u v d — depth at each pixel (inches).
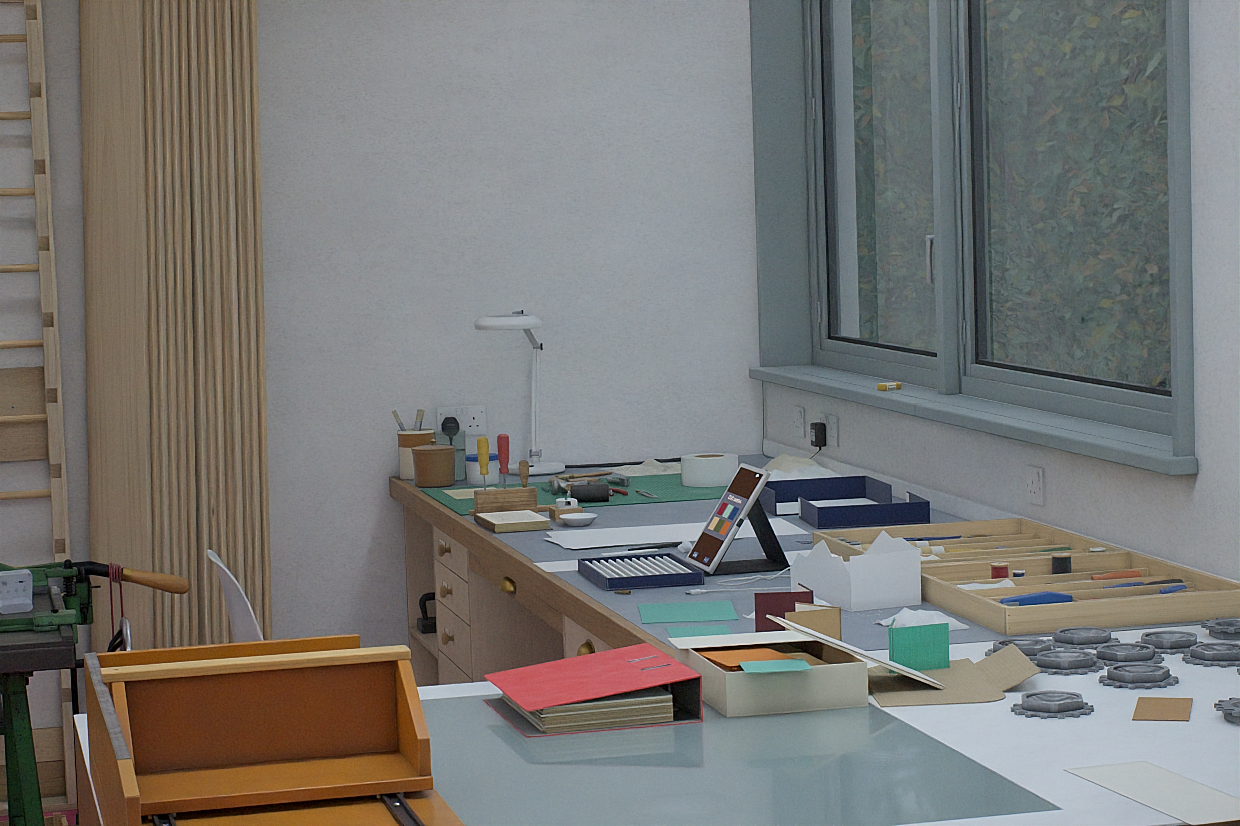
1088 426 235.93
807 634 172.43
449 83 308.35
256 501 297.45
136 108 291.93
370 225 307.45
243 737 151.79
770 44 313.46
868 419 284.92
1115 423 235.87
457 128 308.98
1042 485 239.70
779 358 316.75
